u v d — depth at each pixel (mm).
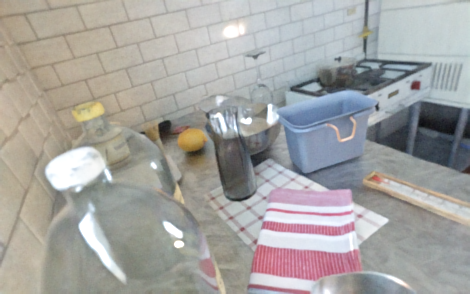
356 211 494
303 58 1423
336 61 1166
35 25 846
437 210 448
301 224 480
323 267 395
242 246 478
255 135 664
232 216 550
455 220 432
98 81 986
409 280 367
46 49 879
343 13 1454
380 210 486
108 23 938
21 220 381
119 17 949
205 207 595
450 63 1323
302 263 408
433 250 398
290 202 532
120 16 949
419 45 1413
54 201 541
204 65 1169
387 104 1177
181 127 1035
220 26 1141
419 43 1409
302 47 1394
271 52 1312
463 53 1266
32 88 774
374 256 408
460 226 425
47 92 921
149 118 1129
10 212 361
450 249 394
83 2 884
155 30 1021
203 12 1085
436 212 452
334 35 1477
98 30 932
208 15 1100
